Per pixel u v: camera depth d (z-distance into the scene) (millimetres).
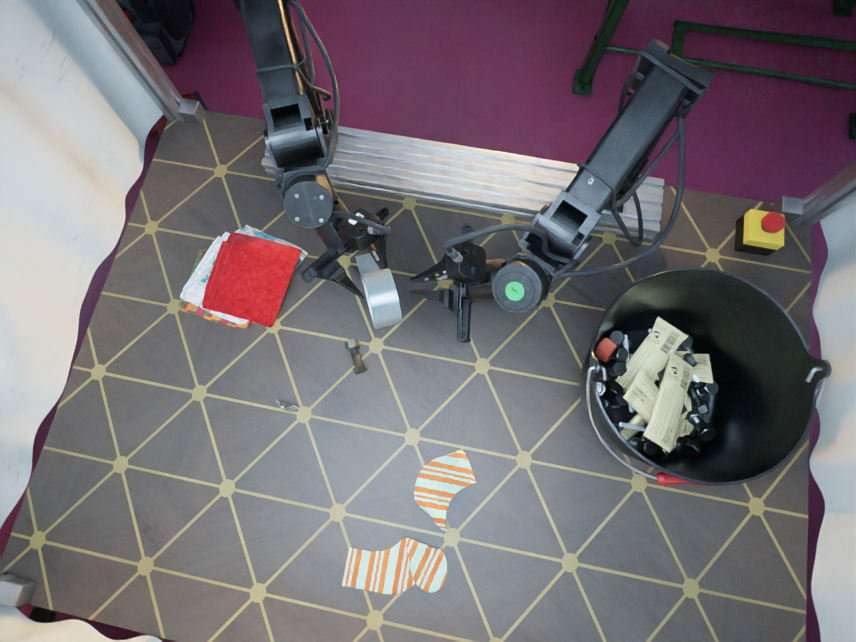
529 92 2063
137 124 1141
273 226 1114
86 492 977
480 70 2096
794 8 2147
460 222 1107
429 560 927
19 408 952
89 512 967
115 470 986
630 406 971
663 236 669
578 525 943
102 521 962
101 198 1043
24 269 919
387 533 947
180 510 965
